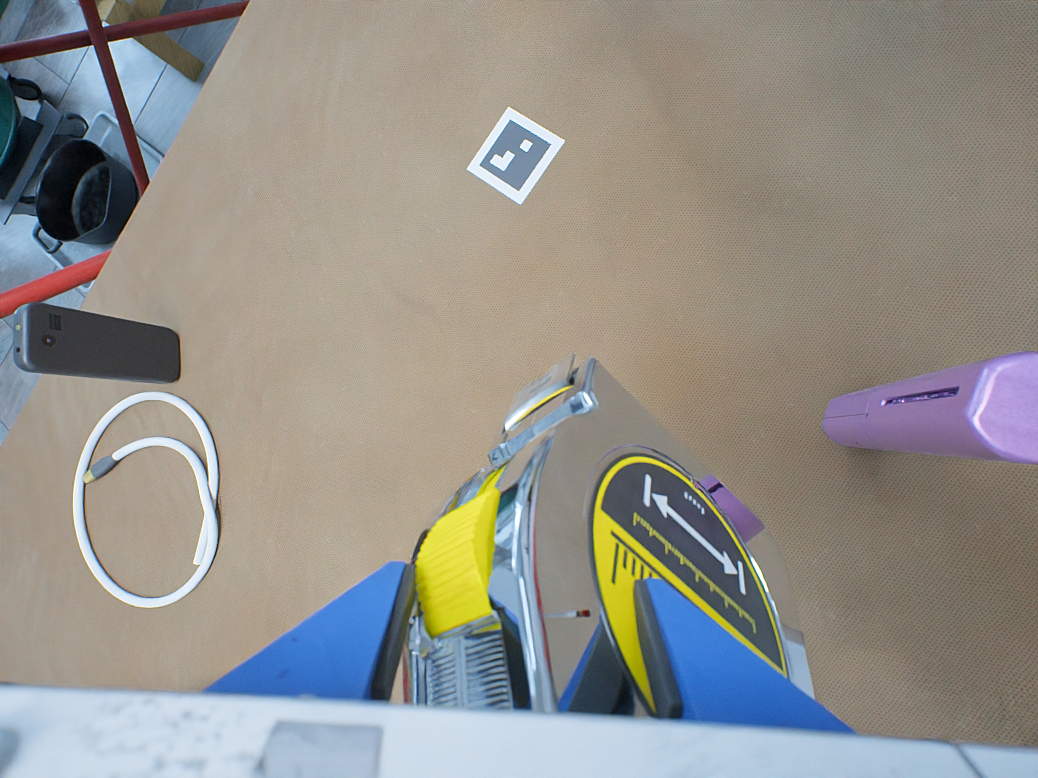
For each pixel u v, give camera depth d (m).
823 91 0.377
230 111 0.546
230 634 0.493
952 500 0.335
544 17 0.448
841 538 0.352
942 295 0.346
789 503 0.362
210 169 0.548
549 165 0.435
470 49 0.467
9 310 0.718
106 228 1.617
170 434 0.535
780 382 0.370
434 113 0.473
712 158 0.397
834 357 0.361
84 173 1.740
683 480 0.136
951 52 0.356
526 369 0.427
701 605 0.114
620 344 0.406
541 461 0.102
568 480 0.105
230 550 0.501
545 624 0.083
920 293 0.350
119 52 1.763
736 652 0.084
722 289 0.387
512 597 0.086
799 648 0.132
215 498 0.507
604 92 0.426
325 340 0.488
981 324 0.338
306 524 0.478
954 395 0.194
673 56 0.412
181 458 0.529
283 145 0.522
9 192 1.704
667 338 0.396
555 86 0.440
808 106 0.379
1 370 1.814
